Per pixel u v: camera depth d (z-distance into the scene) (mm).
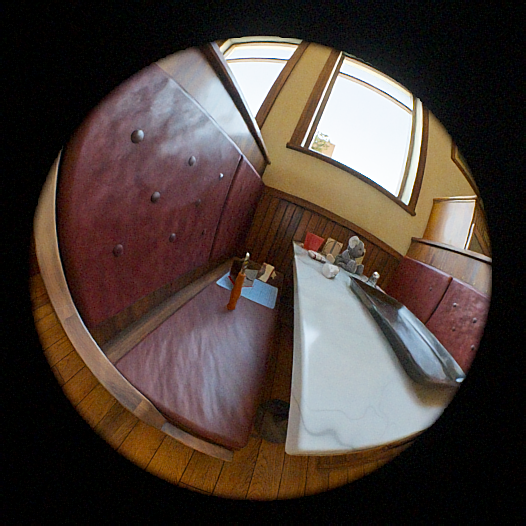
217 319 479
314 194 959
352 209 927
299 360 121
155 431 277
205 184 364
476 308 183
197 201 367
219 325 458
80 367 277
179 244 379
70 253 100
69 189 68
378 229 917
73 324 77
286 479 210
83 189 88
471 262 268
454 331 275
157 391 198
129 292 248
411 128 541
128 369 201
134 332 316
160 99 103
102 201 127
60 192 59
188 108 160
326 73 492
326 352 131
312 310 204
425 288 567
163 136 163
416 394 77
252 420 218
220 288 657
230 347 394
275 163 940
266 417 507
